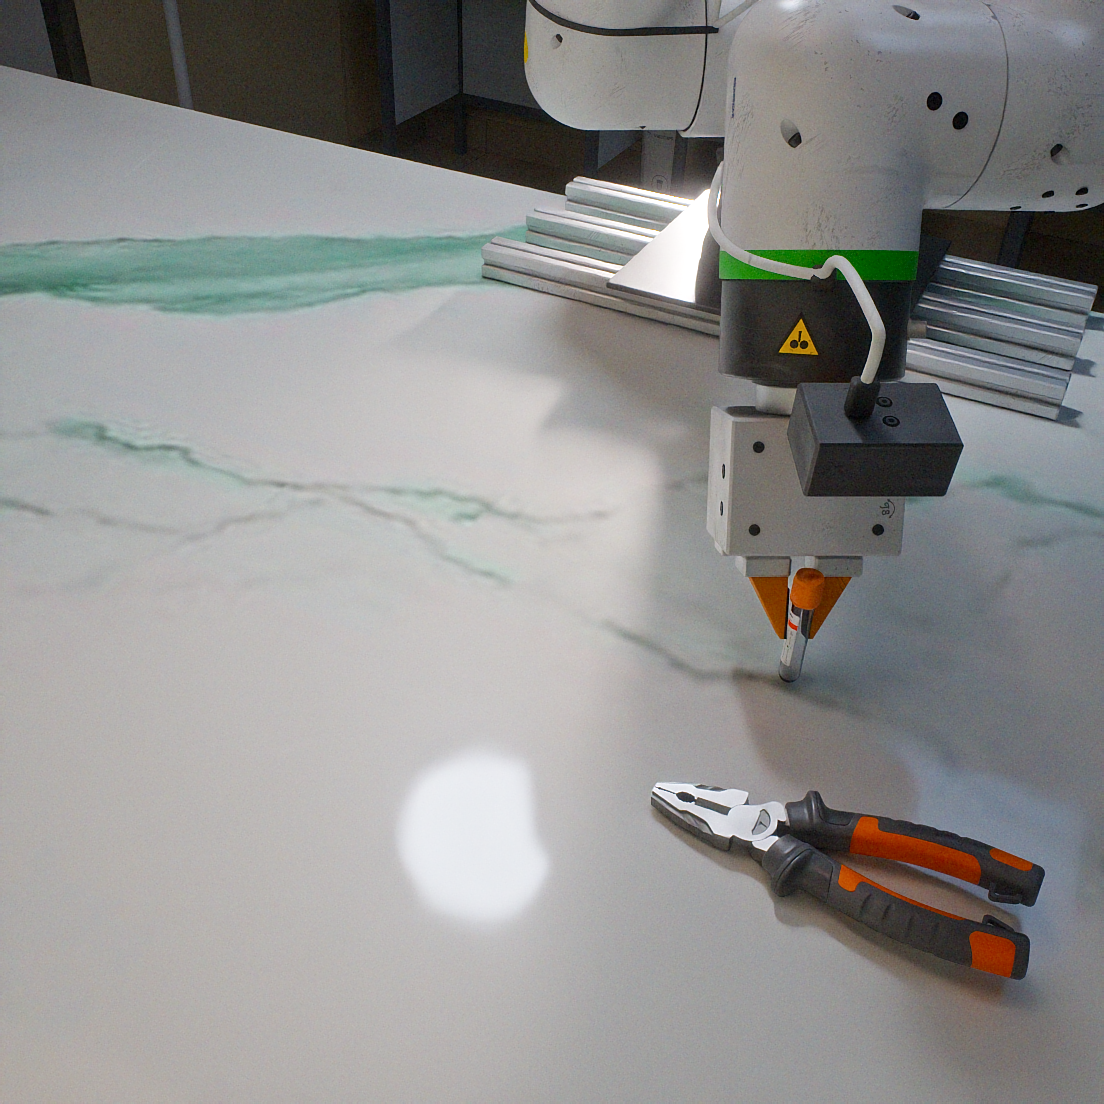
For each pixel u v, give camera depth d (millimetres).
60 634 707
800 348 599
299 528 798
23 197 1216
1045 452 909
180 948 545
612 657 709
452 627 725
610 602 750
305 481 842
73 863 580
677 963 549
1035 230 2971
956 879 592
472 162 3495
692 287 1032
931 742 665
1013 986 547
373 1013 524
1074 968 556
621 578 769
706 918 568
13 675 679
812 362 599
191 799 613
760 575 662
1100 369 1017
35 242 1134
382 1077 501
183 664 691
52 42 2384
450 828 604
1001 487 869
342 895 571
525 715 669
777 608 671
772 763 648
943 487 535
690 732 664
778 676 702
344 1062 506
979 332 1032
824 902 578
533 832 604
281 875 578
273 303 1056
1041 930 571
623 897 576
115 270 1094
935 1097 504
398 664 698
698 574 775
